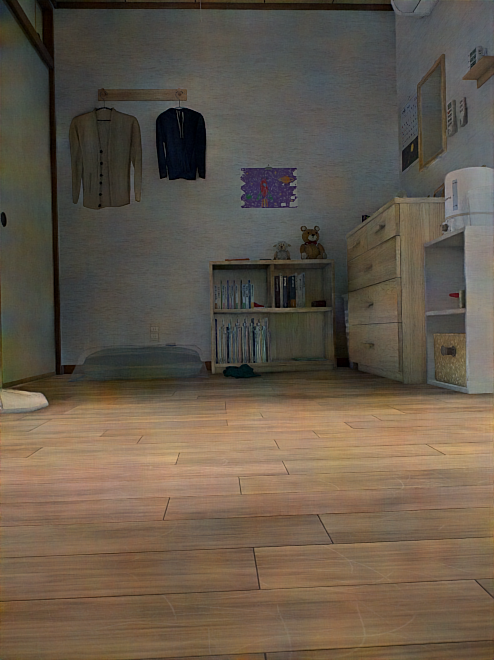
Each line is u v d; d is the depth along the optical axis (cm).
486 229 204.9
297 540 65.4
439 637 44.2
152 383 278.7
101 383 285.4
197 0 361.0
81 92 361.1
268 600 51.0
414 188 343.8
